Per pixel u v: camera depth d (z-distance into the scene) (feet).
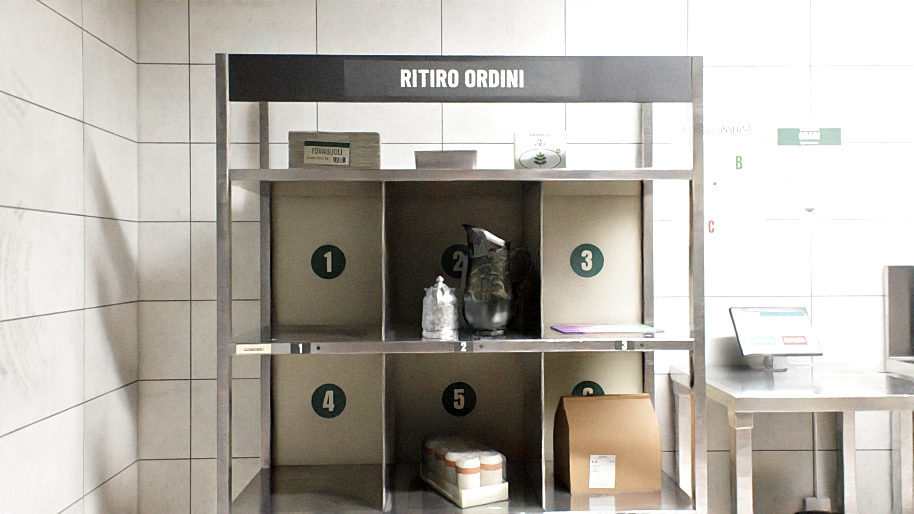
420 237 7.043
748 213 7.212
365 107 7.092
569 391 7.085
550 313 7.083
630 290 7.111
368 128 7.092
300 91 5.601
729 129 7.210
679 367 7.011
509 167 7.137
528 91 5.661
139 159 7.014
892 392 5.739
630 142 7.183
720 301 7.204
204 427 7.021
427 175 5.632
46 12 5.429
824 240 7.243
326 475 6.646
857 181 7.257
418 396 7.034
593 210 7.103
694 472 5.705
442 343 5.629
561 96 5.671
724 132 7.208
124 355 6.694
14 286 4.991
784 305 7.225
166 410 7.010
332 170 5.607
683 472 6.981
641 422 6.245
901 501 7.055
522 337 5.840
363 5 7.097
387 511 5.700
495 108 7.136
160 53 7.027
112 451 6.456
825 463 7.231
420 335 6.026
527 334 6.061
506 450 7.061
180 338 7.018
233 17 7.052
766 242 7.222
